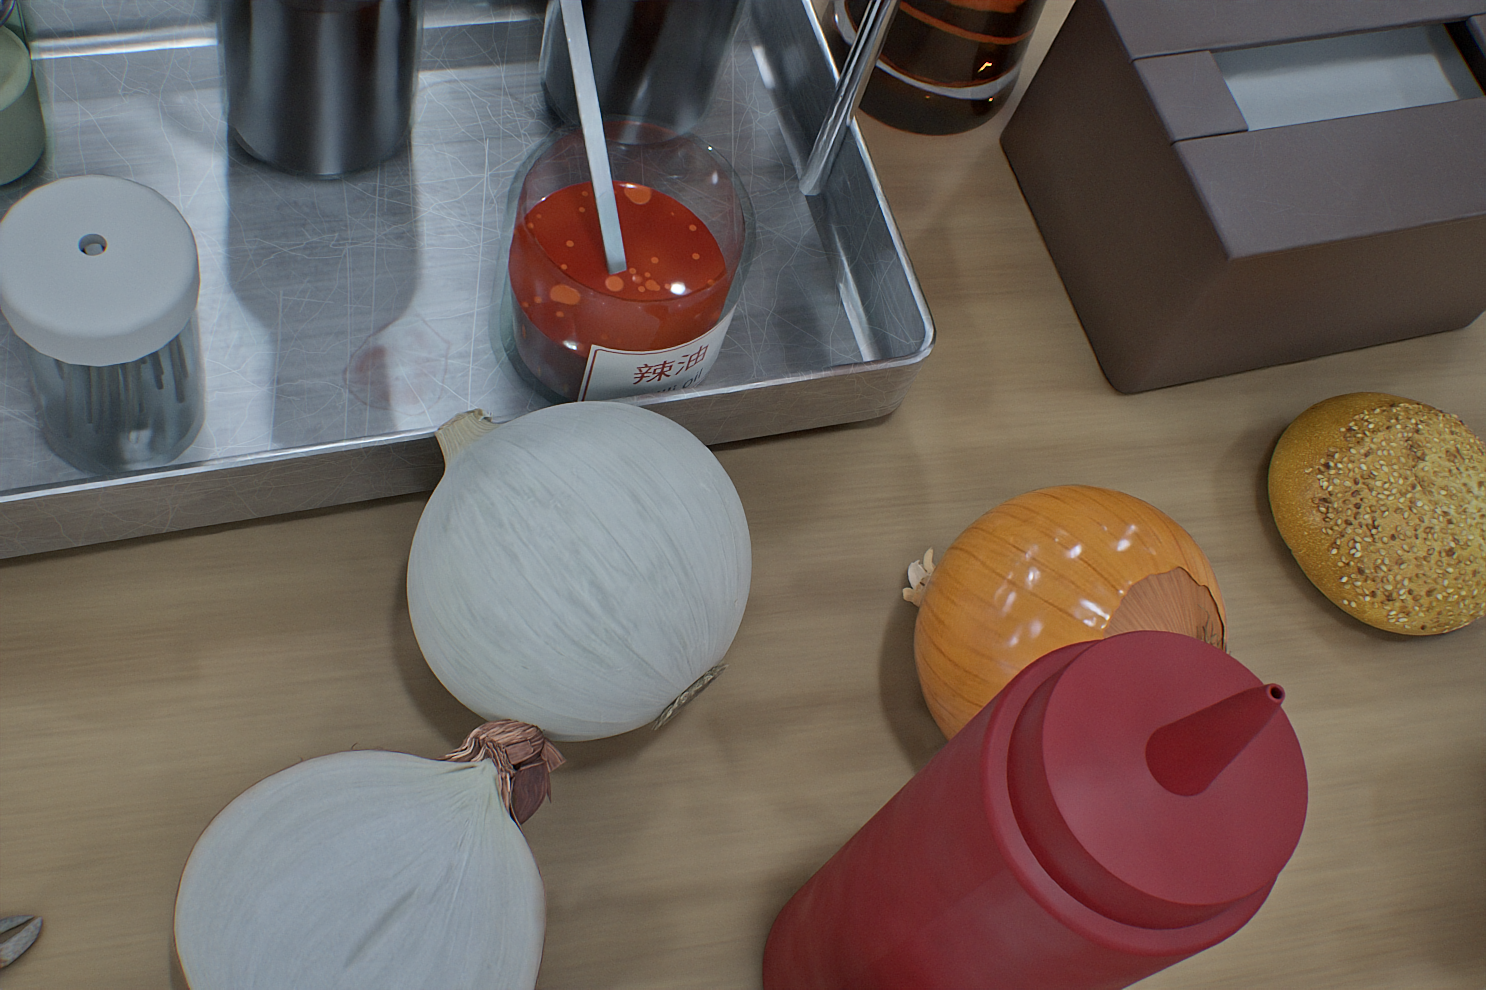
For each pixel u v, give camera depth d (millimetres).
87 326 388
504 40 542
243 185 499
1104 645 292
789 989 408
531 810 399
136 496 423
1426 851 487
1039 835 284
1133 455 526
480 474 400
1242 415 541
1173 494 522
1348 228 474
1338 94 528
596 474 393
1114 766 281
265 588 451
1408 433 507
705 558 400
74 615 437
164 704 432
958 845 303
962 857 302
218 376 470
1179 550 427
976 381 526
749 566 420
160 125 502
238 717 434
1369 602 500
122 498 422
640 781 449
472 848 393
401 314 490
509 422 419
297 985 372
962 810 301
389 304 491
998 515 437
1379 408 515
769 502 493
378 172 510
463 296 497
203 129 505
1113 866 274
